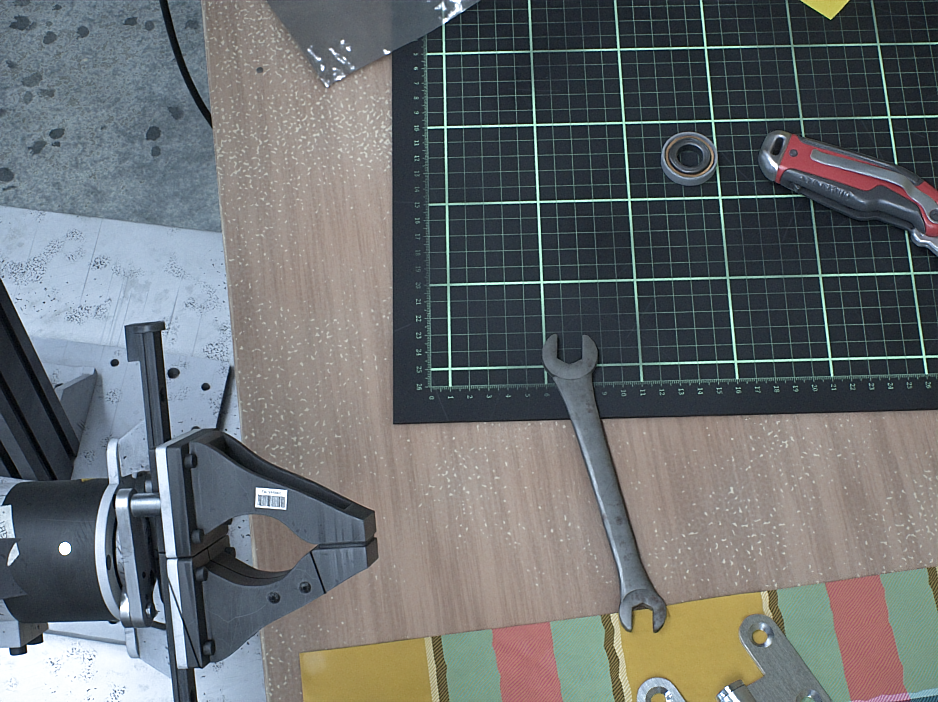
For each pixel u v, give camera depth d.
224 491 0.725
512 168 1.052
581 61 1.083
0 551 0.727
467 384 0.993
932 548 0.951
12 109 2.084
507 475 0.972
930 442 0.977
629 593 0.936
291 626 0.937
